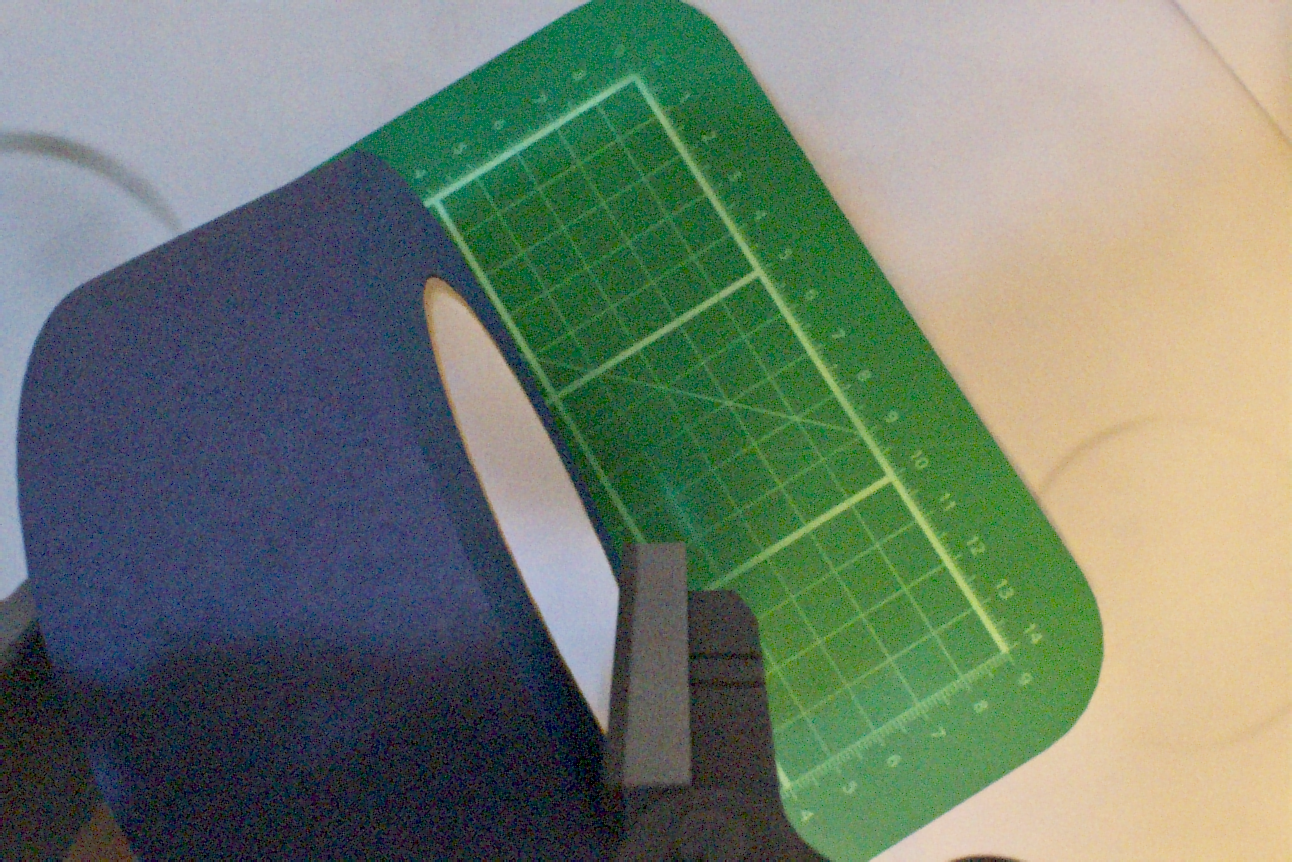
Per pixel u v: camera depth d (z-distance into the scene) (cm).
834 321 20.6
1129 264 20.7
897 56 21.5
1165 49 21.2
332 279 9.8
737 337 20.7
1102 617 20.0
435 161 21.5
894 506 20.1
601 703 16.9
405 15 22.3
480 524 9.8
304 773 8.7
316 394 9.2
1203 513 20.1
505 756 8.8
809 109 21.5
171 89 22.4
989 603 19.8
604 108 21.4
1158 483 20.2
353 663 8.7
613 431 20.6
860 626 19.9
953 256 21.0
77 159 22.3
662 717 8.1
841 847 19.5
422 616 8.7
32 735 9.2
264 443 9.1
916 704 19.7
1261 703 19.6
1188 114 21.0
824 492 20.3
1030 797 19.7
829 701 19.8
